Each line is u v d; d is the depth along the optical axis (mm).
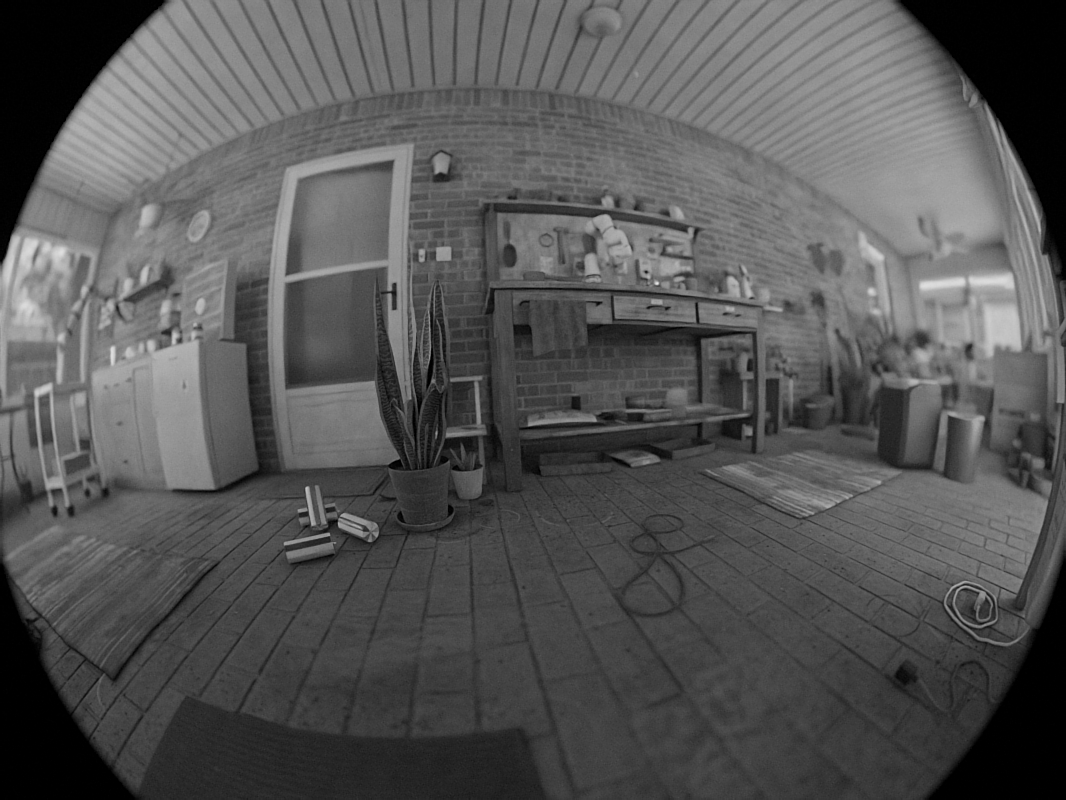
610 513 1110
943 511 507
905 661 180
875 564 485
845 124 1160
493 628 575
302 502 1243
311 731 265
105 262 1010
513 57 1342
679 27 919
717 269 2107
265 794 117
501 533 1011
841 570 526
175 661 257
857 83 656
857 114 962
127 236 1077
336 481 1550
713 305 1471
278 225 1518
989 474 479
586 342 1328
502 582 744
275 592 605
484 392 1900
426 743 297
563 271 1870
